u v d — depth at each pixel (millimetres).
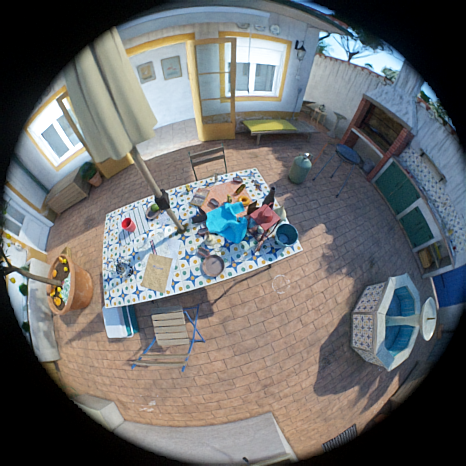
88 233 1773
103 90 158
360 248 1814
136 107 259
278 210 958
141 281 860
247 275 1641
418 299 931
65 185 1585
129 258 925
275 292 1559
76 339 966
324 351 1209
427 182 1345
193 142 2798
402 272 1603
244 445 385
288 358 1204
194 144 2758
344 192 2308
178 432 543
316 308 1463
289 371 1125
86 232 1778
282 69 1744
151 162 2511
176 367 1111
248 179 1285
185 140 2849
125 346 1131
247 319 1421
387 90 1080
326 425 587
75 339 959
